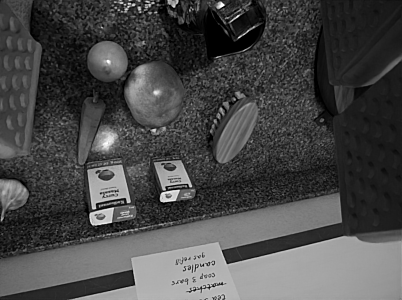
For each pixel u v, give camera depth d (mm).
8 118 74
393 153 60
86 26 512
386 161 64
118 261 630
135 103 524
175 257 640
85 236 651
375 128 66
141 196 722
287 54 628
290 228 699
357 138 74
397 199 60
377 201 66
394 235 65
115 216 574
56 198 669
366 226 70
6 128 73
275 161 770
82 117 567
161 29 544
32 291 580
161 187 616
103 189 593
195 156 702
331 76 86
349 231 77
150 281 601
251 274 618
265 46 608
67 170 640
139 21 529
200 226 696
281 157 768
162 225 681
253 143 724
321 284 606
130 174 684
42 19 491
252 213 726
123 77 571
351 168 77
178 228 691
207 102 640
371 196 67
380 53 72
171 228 690
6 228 658
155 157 675
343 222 79
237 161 740
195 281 604
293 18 592
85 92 568
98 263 626
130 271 616
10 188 591
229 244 666
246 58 611
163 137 656
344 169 80
